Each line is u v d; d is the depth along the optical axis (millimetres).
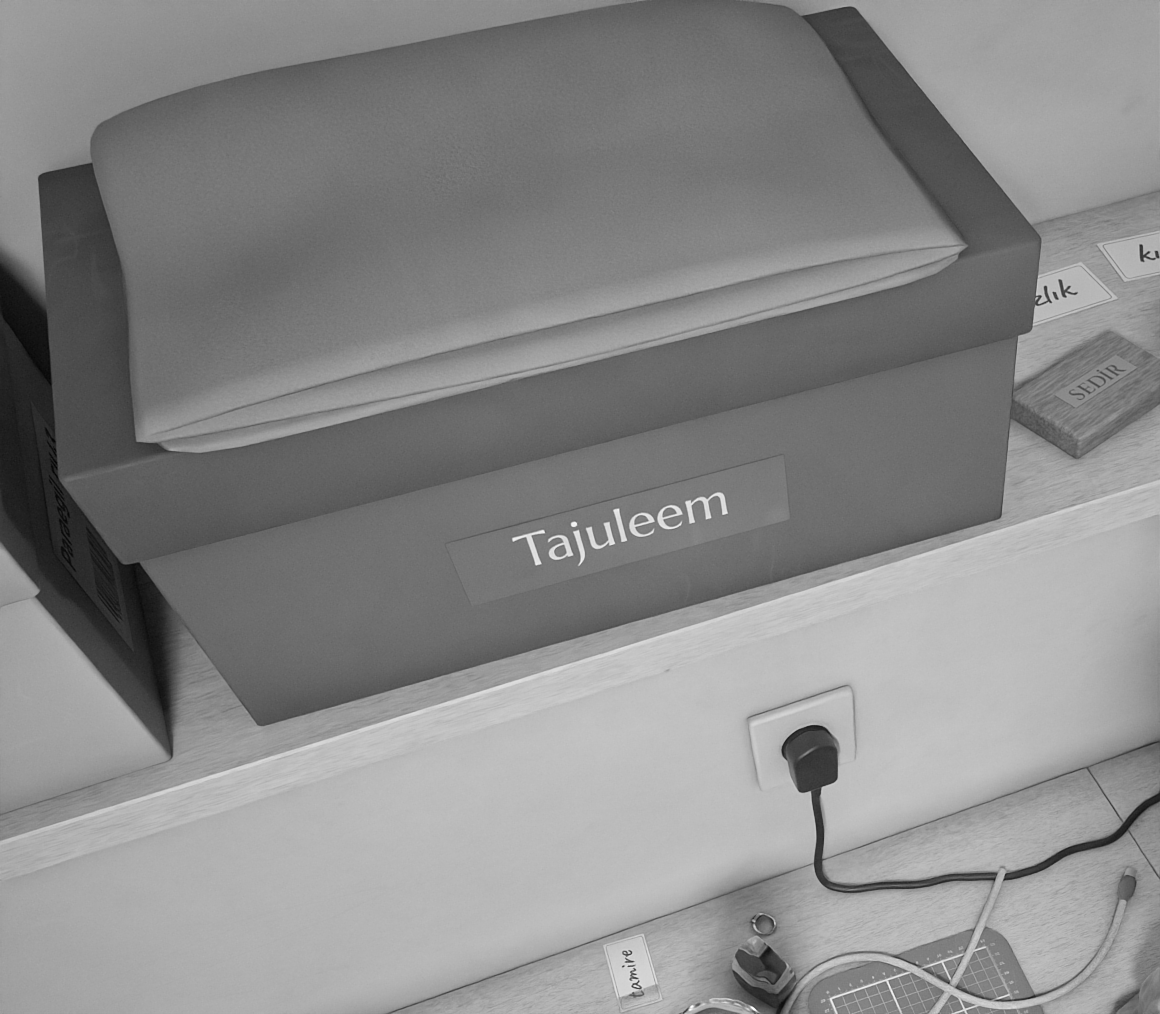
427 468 395
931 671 894
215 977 865
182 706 472
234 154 403
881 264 391
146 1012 867
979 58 545
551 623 473
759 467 446
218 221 399
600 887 957
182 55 436
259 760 457
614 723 809
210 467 370
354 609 435
